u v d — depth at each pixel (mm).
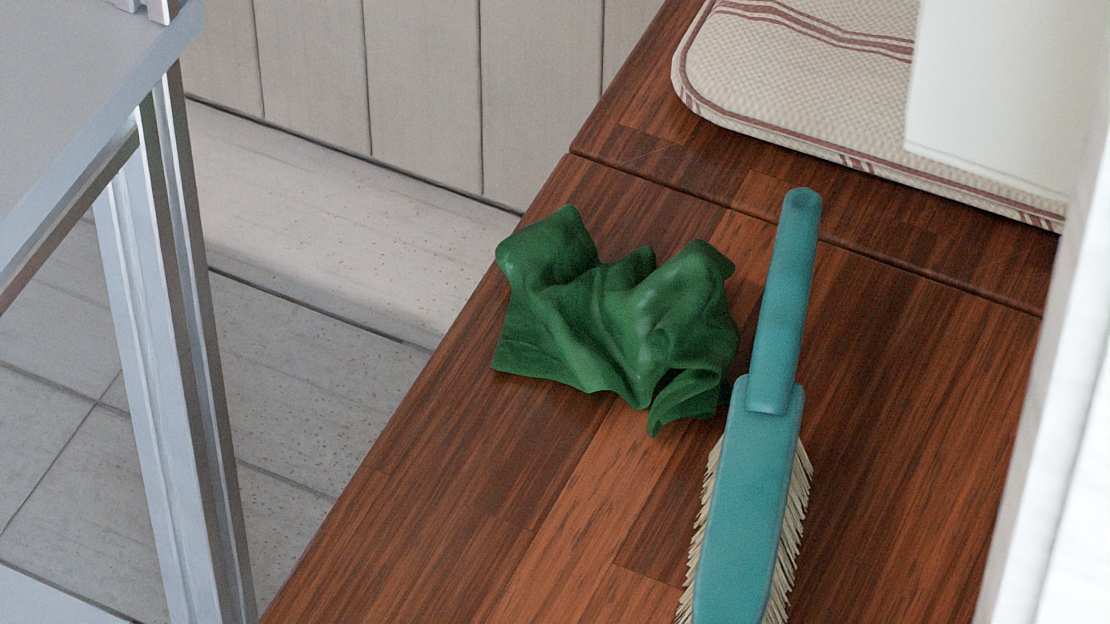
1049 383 478
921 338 1357
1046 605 513
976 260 1394
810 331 1359
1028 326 1363
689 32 1484
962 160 724
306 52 1977
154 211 1200
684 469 1298
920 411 1324
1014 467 513
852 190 1427
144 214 1203
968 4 681
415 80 1944
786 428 1238
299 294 1985
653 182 1430
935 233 1407
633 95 1474
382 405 1914
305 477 1869
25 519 1840
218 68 2039
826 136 1421
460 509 1280
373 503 1282
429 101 1954
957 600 1247
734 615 1168
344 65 1968
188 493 1368
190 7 1140
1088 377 470
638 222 1409
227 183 2062
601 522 1276
